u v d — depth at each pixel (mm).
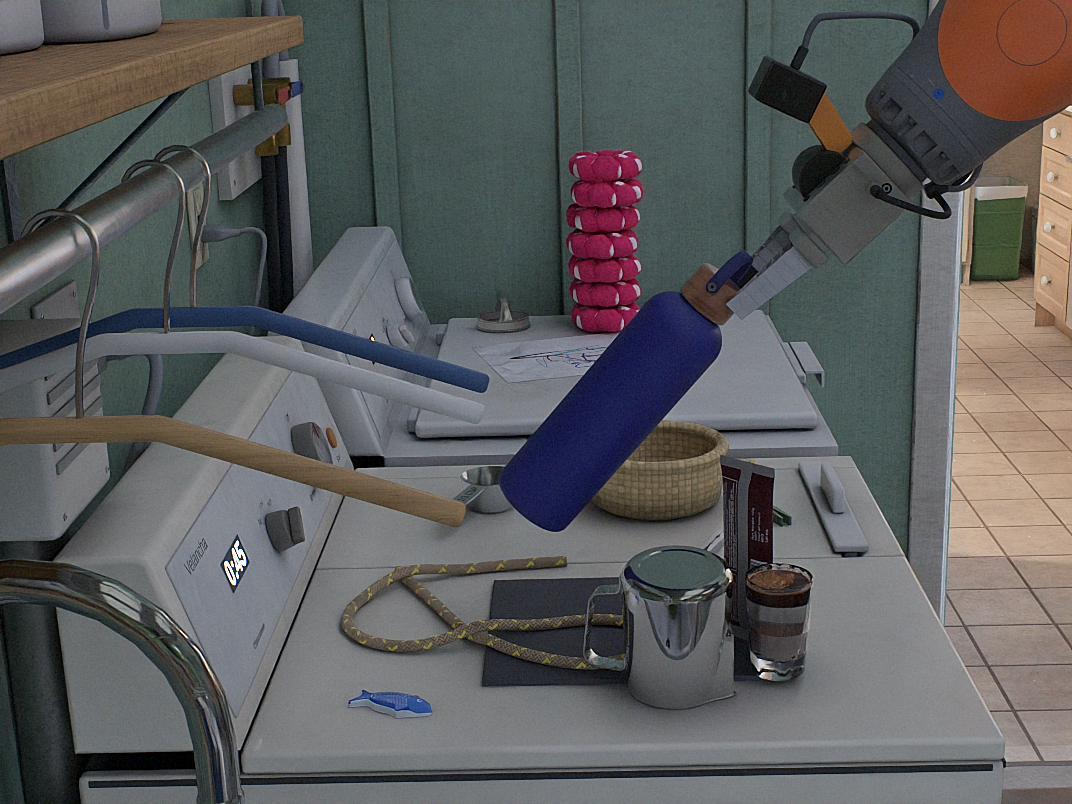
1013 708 3154
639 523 1654
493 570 1537
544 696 1282
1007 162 7239
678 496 1638
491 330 2379
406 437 1971
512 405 2003
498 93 2529
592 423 1257
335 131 2553
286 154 2214
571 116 2526
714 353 1247
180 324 1037
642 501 1639
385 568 1558
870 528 1618
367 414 1892
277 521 1452
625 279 2335
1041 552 3928
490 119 2542
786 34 2493
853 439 2685
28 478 1139
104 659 1187
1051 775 2897
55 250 734
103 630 1180
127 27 1045
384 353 1039
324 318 1893
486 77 2522
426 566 1515
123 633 800
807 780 1204
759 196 2556
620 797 1212
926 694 1263
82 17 1012
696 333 1231
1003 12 1130
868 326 2627
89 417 798
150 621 799
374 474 1837
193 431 796
